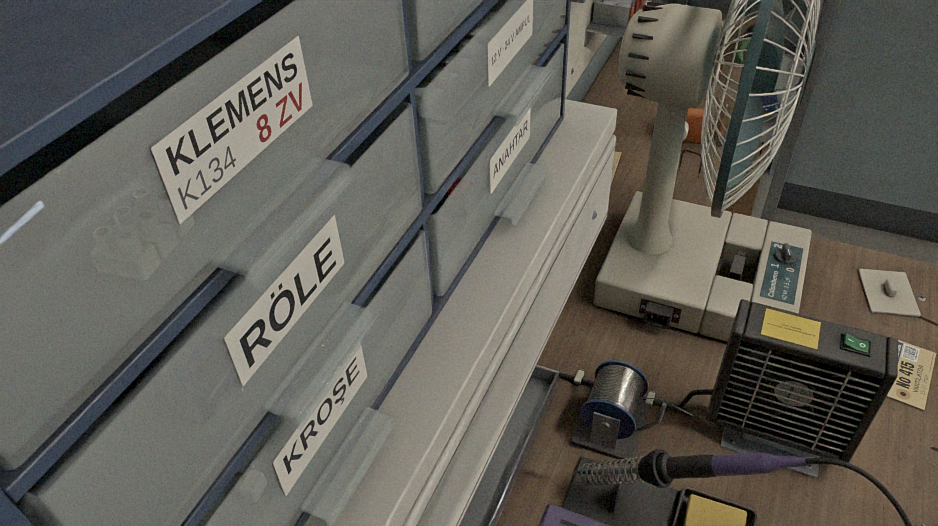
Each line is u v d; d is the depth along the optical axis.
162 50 0.192
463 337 0.422
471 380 0.407
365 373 0.359
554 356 0.909
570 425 0.834
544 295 0.508
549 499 0.768
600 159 0.583
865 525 0.737
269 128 0.241
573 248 0.560
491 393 0.442
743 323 0.709
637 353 0.908
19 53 0.189
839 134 2.276
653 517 0.744
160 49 0.191
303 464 0.323
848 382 0.731
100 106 0.178
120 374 0.208
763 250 0.963
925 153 2.207
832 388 0.698
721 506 0.734
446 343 0.419
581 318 0.954
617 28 1.164
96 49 0.189
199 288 0.232
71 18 0.204
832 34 2.100
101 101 0.178
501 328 0.437
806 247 0.964
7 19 0.205
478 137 0.426
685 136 1.280
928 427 0.818
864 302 0.960
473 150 0.419
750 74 0.638
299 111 0.254
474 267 0.465
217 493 0.267
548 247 0.496
